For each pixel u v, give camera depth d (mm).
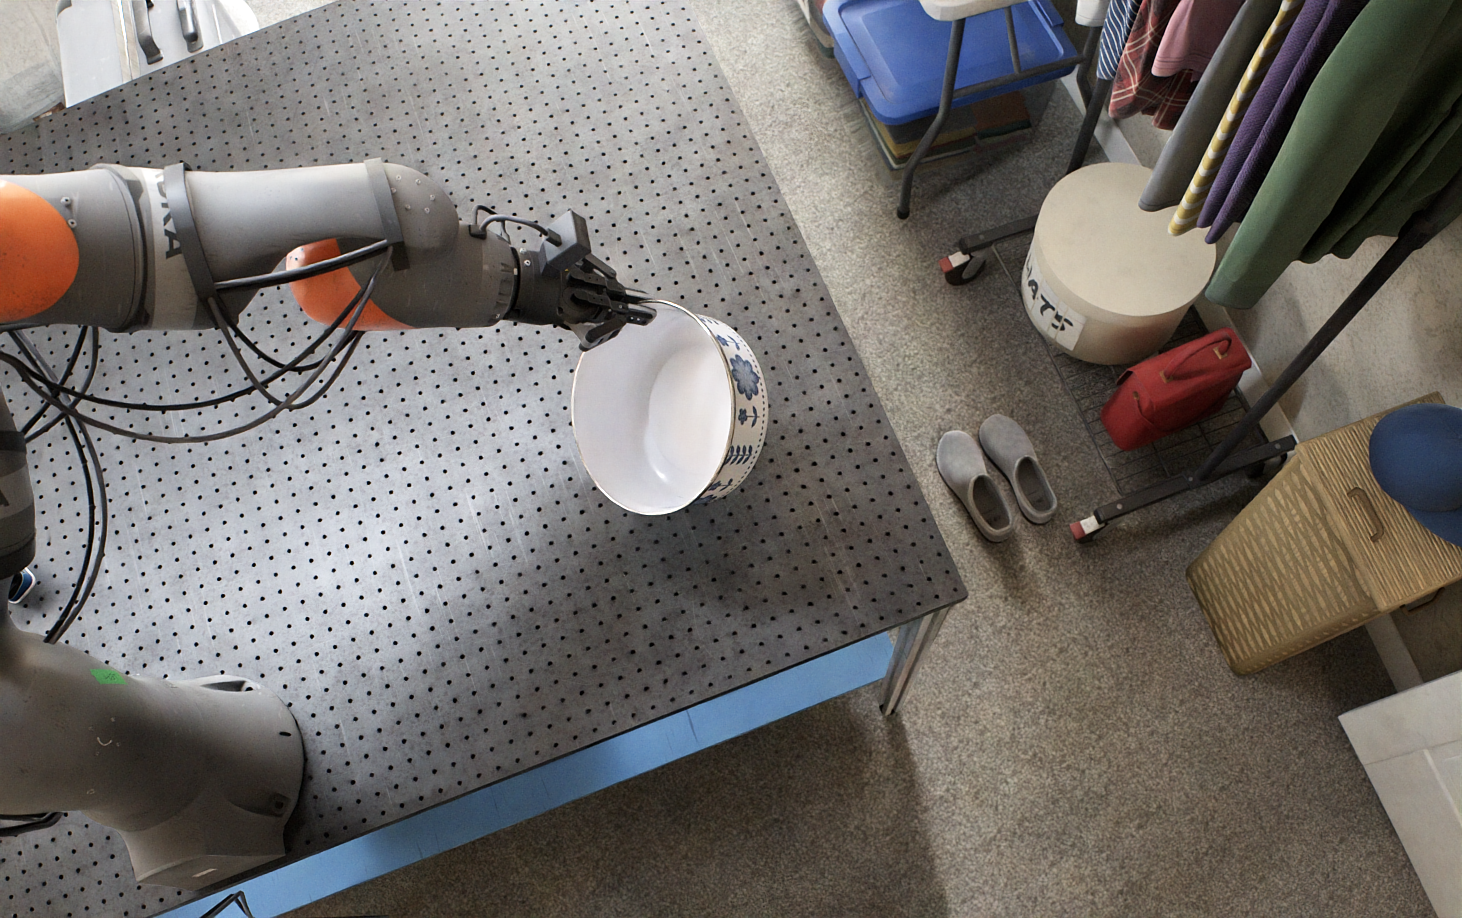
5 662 797
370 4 1480
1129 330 1962
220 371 1328
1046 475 2203
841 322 1343
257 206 790
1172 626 2124
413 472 1293
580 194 1391
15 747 786
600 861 2010
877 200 2366
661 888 1998
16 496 766
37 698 799
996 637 2118
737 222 1380
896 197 2369
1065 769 2054
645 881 2001
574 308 1041
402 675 1230
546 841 2018
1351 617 1601
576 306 1043
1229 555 1919
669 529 1274
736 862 2010
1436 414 1474
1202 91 1228
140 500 1285
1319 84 989
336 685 1227
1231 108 1192
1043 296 2017
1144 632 2121
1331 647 2115
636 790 2043
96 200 712
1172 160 1362
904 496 1285
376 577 1259
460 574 1260
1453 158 1214
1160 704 2085
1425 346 1668
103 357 1335
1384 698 1917
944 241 2340
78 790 842
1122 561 2157
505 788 1812
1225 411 2242
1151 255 1933
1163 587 2144
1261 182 1229
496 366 1328
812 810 2034
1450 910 1916
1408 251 1257
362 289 855
